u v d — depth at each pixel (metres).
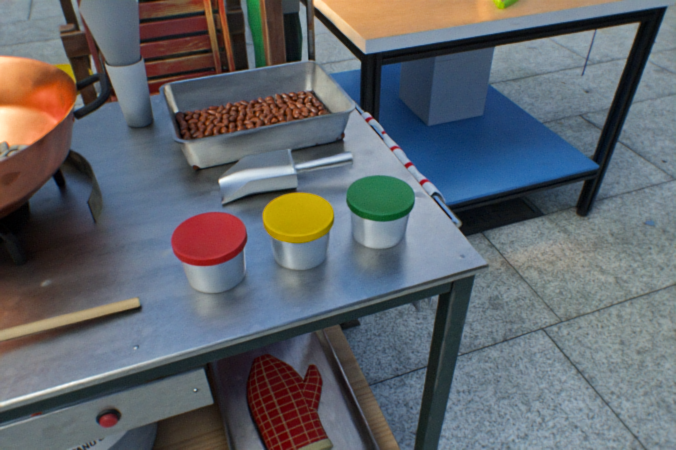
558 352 1.572
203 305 0.606
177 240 0.601
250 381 1.260
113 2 0.767
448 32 1.355
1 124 0.764
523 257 1.883
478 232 1.992
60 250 0.680
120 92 0.871
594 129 2.541
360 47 1.330
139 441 1.045
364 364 1.551
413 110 2.209
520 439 1.370
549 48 3.287
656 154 2.368
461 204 1.772
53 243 0.691
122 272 0.648
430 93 2.040
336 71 3.082
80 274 0.647
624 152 2.386
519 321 1.663
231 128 0.881
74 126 0.923
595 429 1.387
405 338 1.620
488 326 1.650
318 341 1.364
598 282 1.785
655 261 1.858
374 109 1.433
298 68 0.970
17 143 0.756
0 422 0.544
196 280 0.607
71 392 0.553
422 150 1.988
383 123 2.146
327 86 0.925
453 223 0.712
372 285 0.626
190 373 0.593
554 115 2.651
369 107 1.422
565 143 2.010
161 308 0.603
